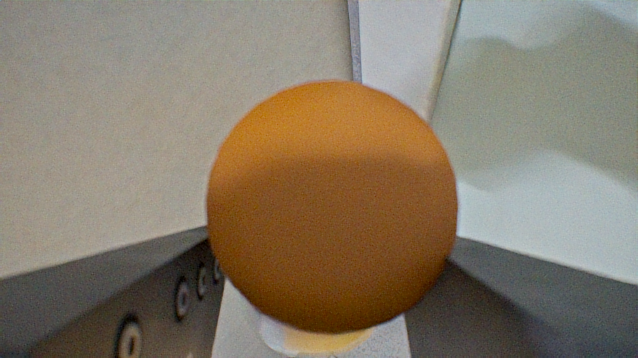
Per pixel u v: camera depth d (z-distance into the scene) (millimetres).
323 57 330
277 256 80
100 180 243
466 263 76
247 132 82
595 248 361
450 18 251
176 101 247
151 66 219
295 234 80
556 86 253
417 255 81
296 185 81
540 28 230
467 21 260
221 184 80
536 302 54
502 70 272
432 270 81
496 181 382
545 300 55
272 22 263
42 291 59
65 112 200
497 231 462
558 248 402
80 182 233
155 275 72
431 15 252
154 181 278
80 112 206
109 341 56
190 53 232
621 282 64
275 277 79
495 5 238
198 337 98
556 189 332
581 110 255
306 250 80
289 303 79
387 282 80
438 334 86
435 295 88
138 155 252
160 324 74
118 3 185
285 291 79
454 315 76
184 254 88
